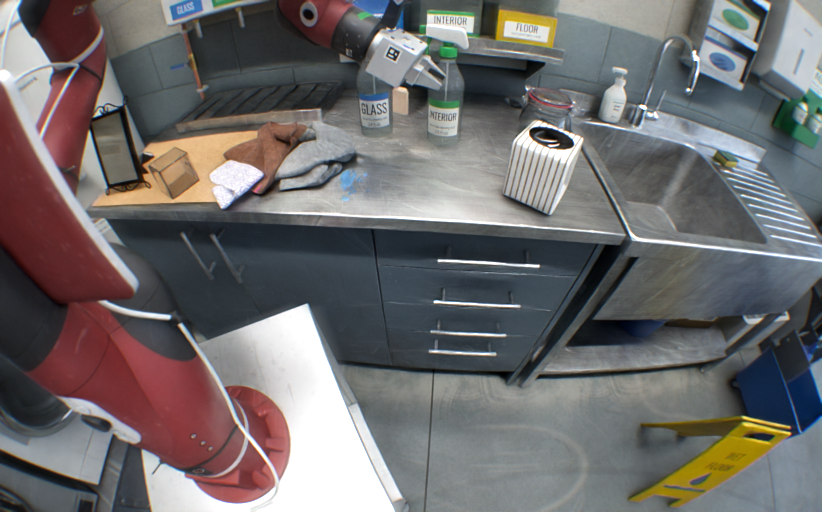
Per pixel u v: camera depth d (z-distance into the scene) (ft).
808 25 1.117
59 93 0.819
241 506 1.183
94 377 0.547
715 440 3.020
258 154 2.117
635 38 2.360
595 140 2.984
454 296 2.518
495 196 1.909
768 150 2.764
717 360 3.495
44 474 1.300
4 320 0.302
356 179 2.017
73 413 1.800
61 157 0.833
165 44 2.630
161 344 0.787
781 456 2.411
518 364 3.472
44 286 0.424
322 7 1.237
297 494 1.270
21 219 0.297
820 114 1.845
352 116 2.671
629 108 2.900
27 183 0.266
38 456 1.250
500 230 1.776
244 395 1.580
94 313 0.645
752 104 2.412
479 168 2.111
